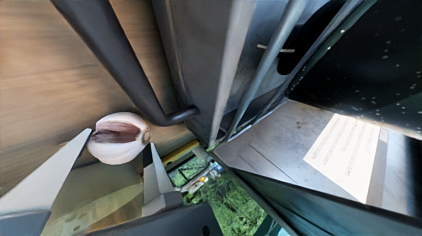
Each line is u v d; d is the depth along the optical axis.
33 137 0.084
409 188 0.207
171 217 0.066
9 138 0.076
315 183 0.188
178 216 0.069
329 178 0.196
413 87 0.062
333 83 0.082
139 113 0.126
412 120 0.073
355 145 0.254
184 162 0.380
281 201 0.090
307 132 0.258
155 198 0.083
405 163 0.243
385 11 0.056
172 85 0.126
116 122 0.093
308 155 0.219
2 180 0.092
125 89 0.055
